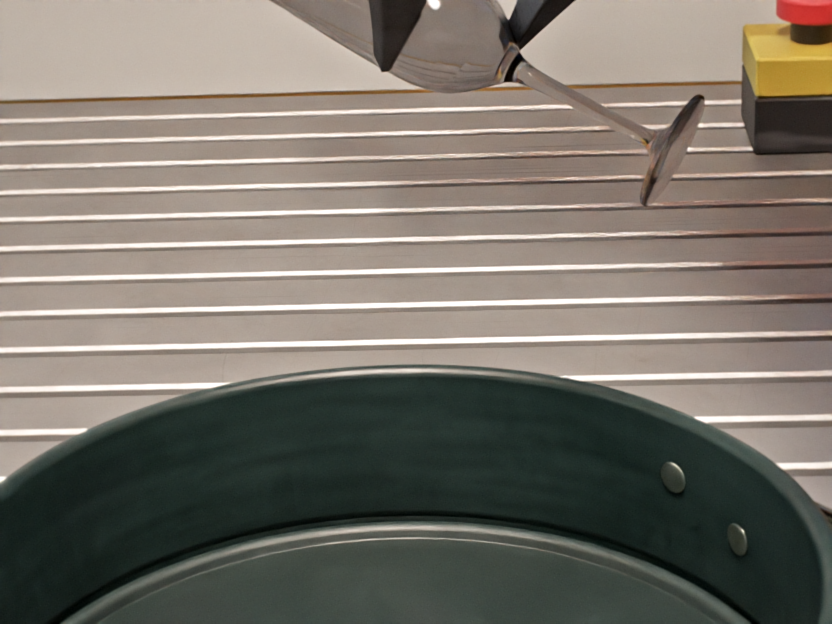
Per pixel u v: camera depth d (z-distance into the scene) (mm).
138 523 733
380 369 748
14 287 1004
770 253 1006
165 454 732
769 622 681
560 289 975
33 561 694
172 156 1172
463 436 753
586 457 737
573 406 733
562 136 1177
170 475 736
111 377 906
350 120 1218
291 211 1085
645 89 1250
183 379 901
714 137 1165
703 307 950
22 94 1277
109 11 1254
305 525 768
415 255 1021
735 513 689
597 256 1011
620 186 1099
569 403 733
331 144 1180
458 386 746
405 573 742
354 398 750
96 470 713
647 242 1025
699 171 1115
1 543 675
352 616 718
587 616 711
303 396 747
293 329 945
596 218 1057
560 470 745
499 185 1107
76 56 1266
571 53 1254
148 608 728
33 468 689
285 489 759
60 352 937
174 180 1135
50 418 871
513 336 929
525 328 936
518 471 752
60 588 710
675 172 1115
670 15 1243
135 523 732
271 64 1264
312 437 754
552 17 999
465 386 746
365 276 1007
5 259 1038
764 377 884
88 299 987
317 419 752
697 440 697
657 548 729
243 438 746
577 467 741
